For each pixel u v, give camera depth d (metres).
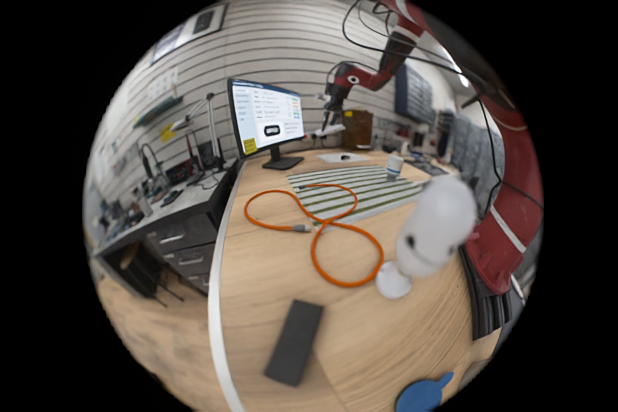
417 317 0.103
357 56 0.489
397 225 0.253
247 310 0.130
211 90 0.397
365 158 0.690
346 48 0.437
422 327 0.088
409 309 0.117
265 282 0.168
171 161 0.510
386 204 0.317
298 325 0.112
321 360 0.083
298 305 0.132
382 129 0.904
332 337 0.107
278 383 0.054
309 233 0.247
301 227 0.243
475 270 0.090
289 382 0.053
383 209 0.300
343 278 0.172
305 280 0.172
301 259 0.202
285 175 0.489
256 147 0.422
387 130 0.958
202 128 0.526
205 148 0.515
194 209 0.282
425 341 0.070
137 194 0.406
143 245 0.598
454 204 0.055
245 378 0.050
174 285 0.699
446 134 1.213
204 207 0.294
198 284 0.478
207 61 0.237
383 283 0.146
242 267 0.185
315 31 0.296
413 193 0.368
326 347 0.097
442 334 0.064
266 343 0.097
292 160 0.614
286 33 0.277
